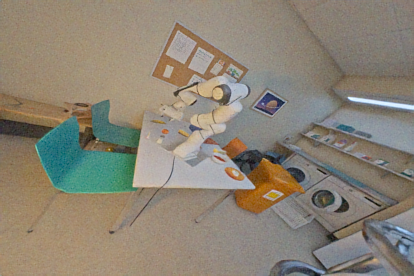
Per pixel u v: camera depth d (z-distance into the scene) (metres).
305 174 2.278
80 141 1.442
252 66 1.692
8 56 1.078
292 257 1.261
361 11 1.177
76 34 1.106
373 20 1.208
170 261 0.873
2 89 1.188
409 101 1.716
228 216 1.414
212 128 0.890
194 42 1.354
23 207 0.834
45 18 1.011
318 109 2.597
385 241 0.174
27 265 0.644
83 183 0.729
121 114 1.613
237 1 1.258
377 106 2.271
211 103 1.861
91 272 0.702
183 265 0.881
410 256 0.968
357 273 0.248
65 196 0.982
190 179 0.749
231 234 1.231
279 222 1.644
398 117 2.092
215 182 0.817
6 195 0.855
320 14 1.364
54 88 1.284
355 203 1.764
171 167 0.782
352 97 2.188
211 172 0.907
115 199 1.107
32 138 1.347
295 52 1.735
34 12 0.980
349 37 1.487
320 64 1.959
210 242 1.089
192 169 0.849
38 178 1.023
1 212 0.775
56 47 1.120
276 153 3.104
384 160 1.921
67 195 0.994
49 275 0.642
